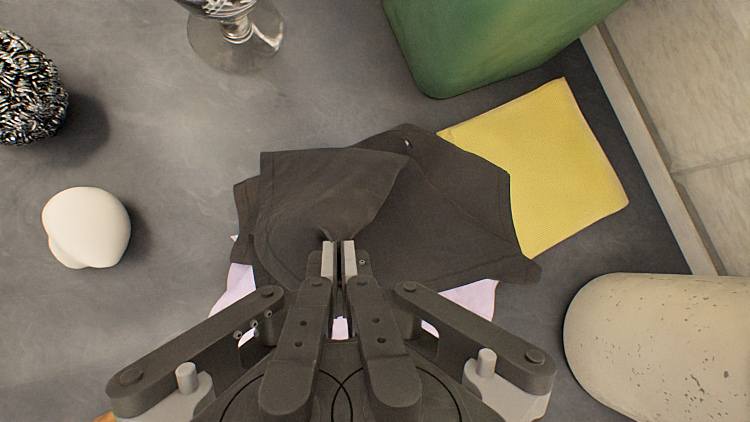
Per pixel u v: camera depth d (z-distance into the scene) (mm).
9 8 299
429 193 301
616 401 265
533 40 256
